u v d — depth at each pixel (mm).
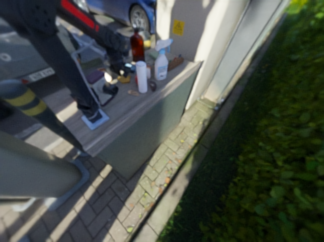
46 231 905
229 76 1469
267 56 2703
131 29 3626
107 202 1031
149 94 666
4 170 568
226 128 1367
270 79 1961
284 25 4421
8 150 556
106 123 535
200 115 1687
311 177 500
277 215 577
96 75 491
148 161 1261
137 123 616
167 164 1252
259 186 762
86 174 1149
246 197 741
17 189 673
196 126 1567
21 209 968
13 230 899
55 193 945
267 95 1664
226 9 771
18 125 1439
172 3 911
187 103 1501
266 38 3764
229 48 1291
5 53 1275
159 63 654
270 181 746
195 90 1361
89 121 514
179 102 1022
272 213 569
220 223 917
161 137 1215
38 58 1493
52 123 823
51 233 899
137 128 649
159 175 1183
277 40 3400
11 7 212
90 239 892
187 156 1315
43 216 955
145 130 758
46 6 238
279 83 1506
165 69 703
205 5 791
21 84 620
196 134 1492
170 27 1035
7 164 564
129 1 2773
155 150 1339
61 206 999
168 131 1321
